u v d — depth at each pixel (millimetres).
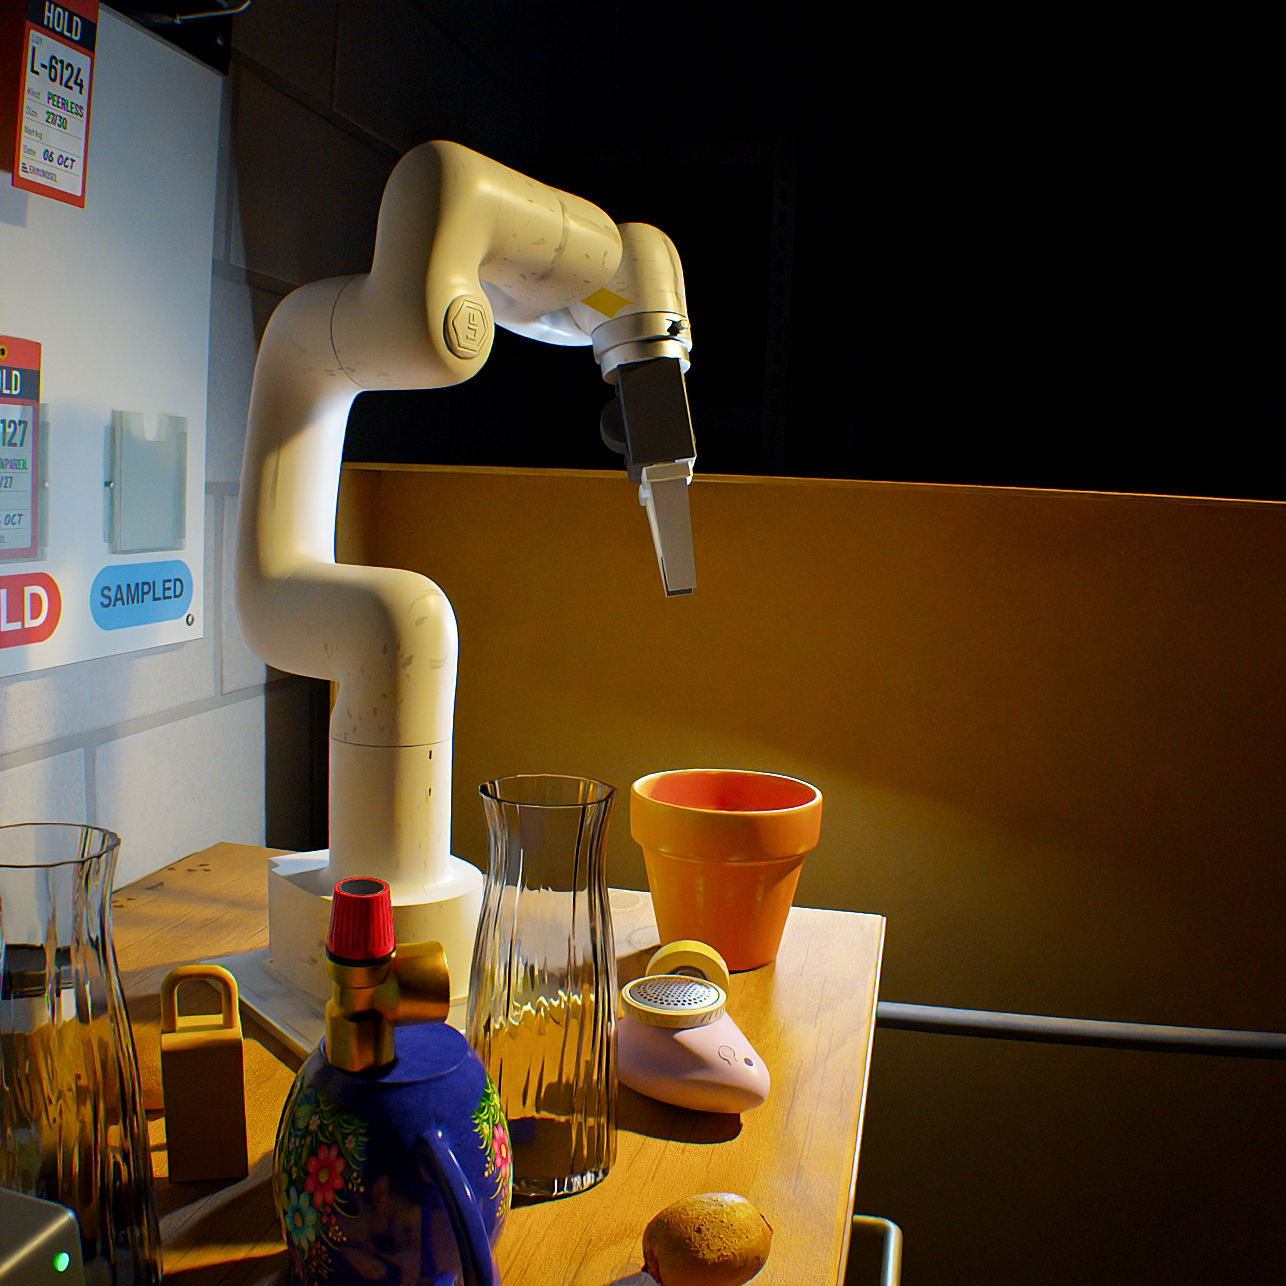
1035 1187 1307
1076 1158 1295
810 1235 587
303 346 839
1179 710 1234
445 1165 463
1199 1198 1271
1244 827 1231
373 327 800
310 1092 485
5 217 850
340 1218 468
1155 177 16195
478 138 1809
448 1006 489
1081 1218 1299
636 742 1352
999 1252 1321
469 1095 494
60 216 910
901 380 17172
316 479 882
